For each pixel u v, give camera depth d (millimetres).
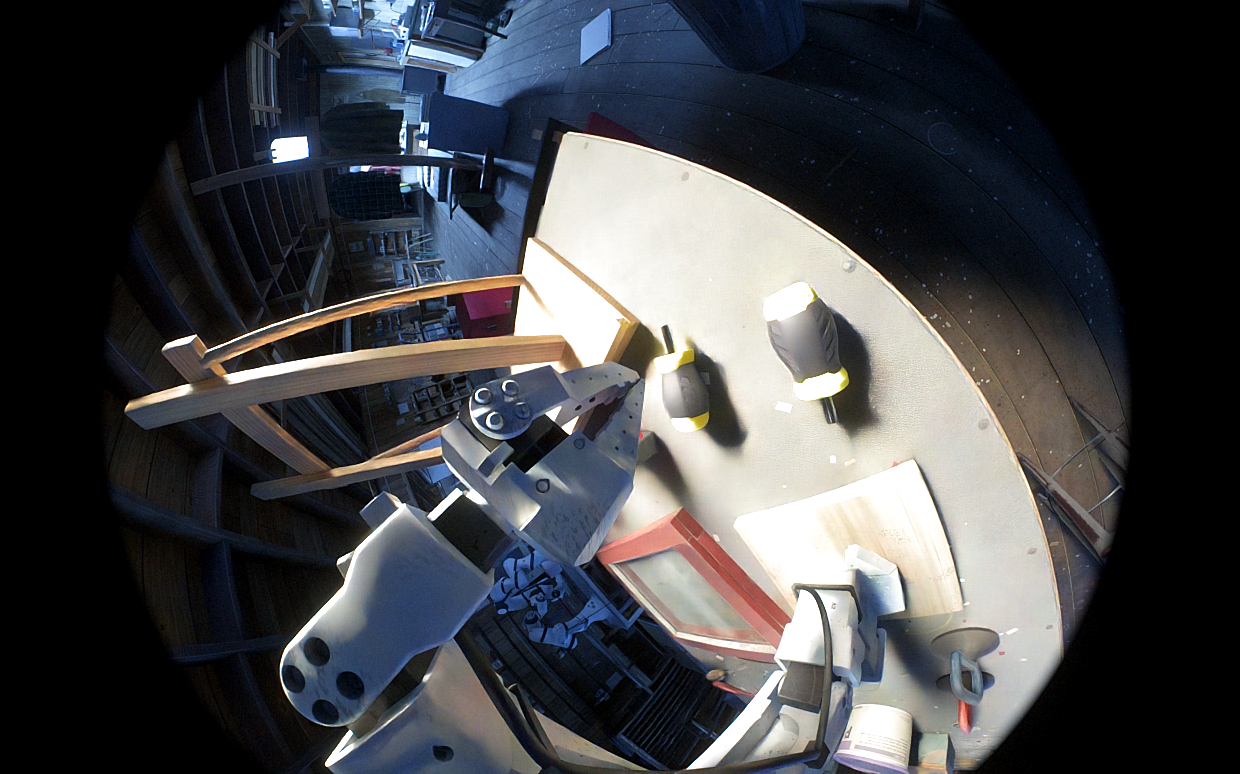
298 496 1098
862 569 122
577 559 61
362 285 5238
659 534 304
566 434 86
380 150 959
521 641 2639
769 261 143
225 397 86
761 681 310
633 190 190
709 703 1479
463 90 1629
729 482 236
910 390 100
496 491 65
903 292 457
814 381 124
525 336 296
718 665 410
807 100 371
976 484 69
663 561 390
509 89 1172
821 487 165
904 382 103
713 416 226
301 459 218
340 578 1267
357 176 982
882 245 453
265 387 118
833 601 106
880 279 100
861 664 65
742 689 378
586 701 2270
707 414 206
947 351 78
